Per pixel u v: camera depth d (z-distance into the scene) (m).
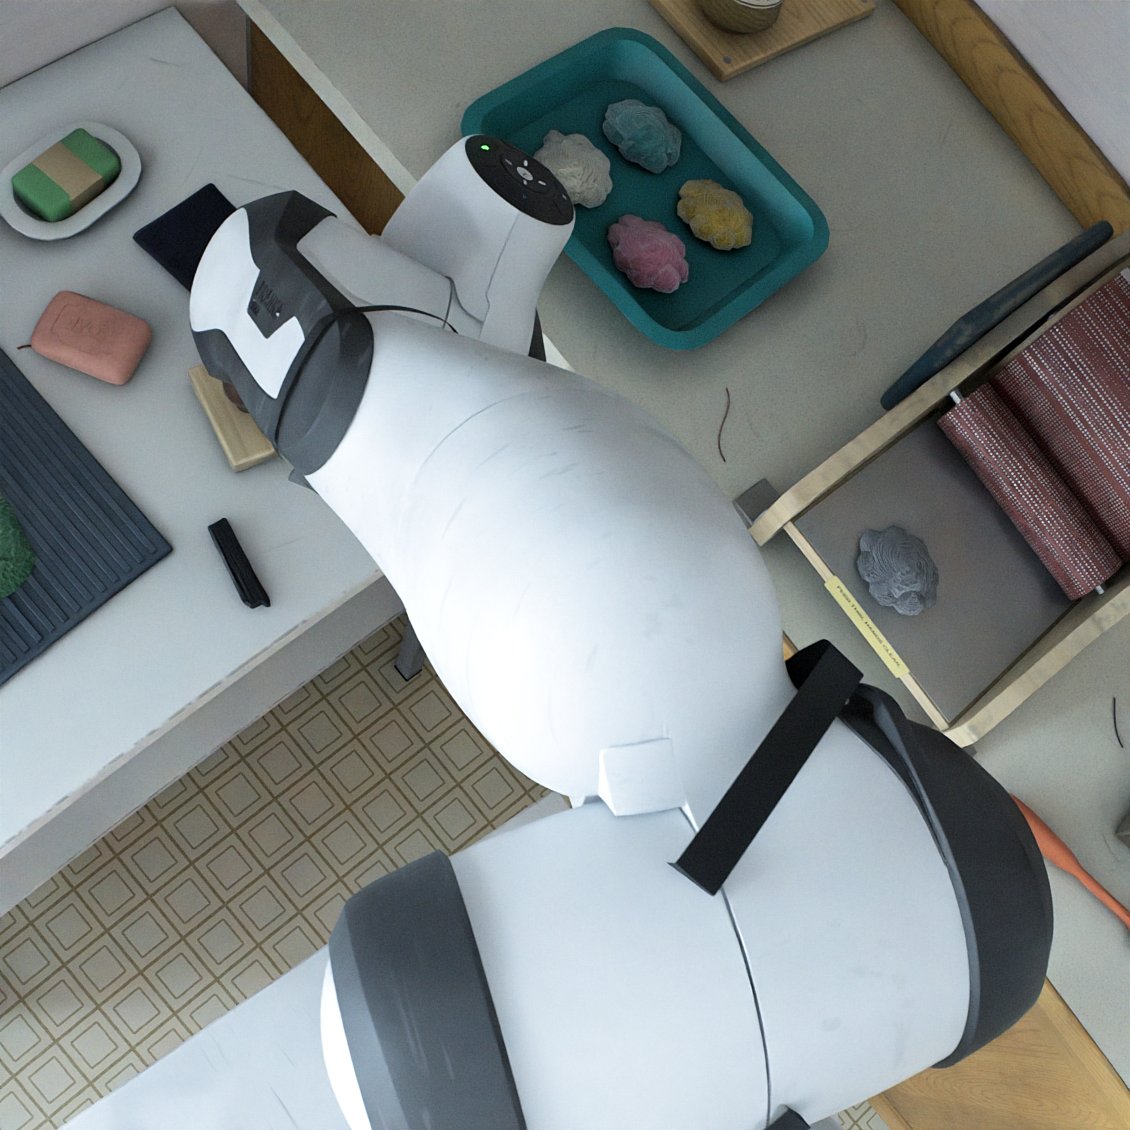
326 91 0.911
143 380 0.893
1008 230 1.092
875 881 0.288
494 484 0.304
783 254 0.987
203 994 1.560
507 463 0.307
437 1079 0.263
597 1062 0.269
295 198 0.490
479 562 0.293
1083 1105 1.174
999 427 0.895
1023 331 0.855
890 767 0.305
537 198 0.543
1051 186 1.120
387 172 0.930
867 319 1.019
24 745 0.829
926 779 0.303
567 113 0.954
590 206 0.935
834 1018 0.283
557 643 0.278
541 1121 0.271
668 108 0.981
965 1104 1.436
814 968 0.279
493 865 0.292
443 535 0.312
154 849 1.568
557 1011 0.268
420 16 0.931
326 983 0.294
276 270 0.435
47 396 0.868
